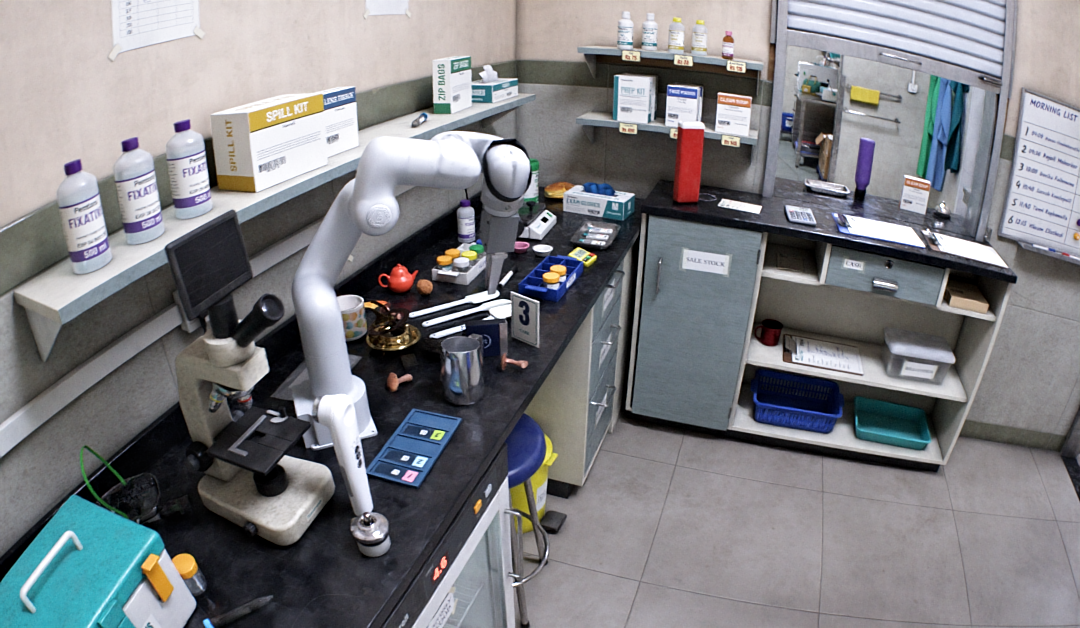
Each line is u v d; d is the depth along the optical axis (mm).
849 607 1641
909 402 2390
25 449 695
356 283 1589
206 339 746
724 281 2090
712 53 2083
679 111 2056
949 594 1607
